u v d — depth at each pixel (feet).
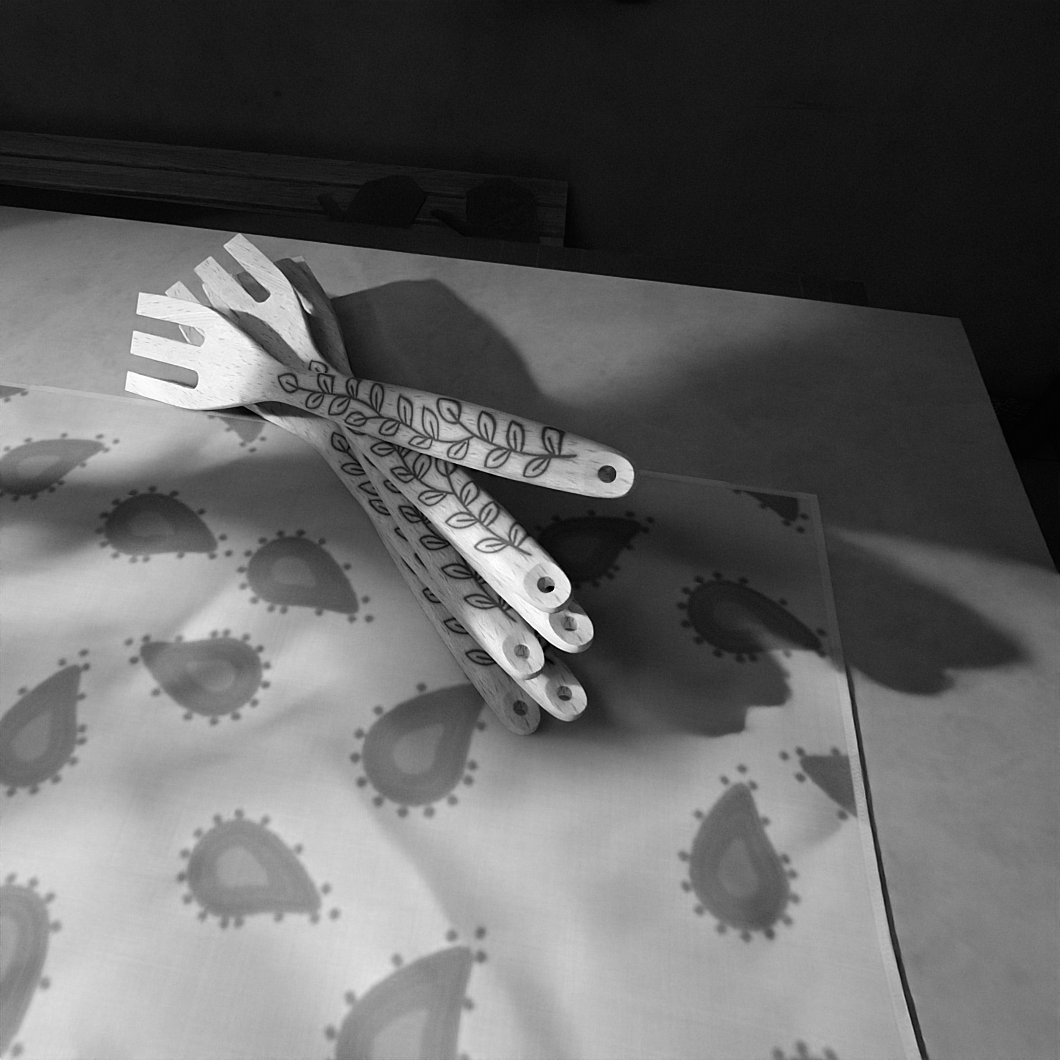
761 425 1.491
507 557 0.981
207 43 4.582
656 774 1.087
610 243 5.111
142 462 1.417
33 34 4.693
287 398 1.260
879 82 4.203
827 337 1.645
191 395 1.436
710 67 4.271
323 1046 0.896
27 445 1.439
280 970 0.941
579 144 4.682
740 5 4.041
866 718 1.142
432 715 1.135
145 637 1.206
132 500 1.365
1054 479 5.344
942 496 1.392
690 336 1.642
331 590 1.259
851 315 1.689
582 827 1.044
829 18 4.028
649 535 1.330
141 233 1.844
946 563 1.306
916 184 4.549
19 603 1.240
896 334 1.653
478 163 4.860
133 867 1.009
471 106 4.618
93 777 1.078
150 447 1.439
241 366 1.339
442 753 1.102
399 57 4.480
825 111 4.342
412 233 1.872
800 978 0.941
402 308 1.690
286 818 1.047
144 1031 0.903
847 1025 0.916
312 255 1.799
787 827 1.046
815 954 0.957
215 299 1.533
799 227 4.841
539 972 0.942
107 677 1.166
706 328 1.658
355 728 1.122
